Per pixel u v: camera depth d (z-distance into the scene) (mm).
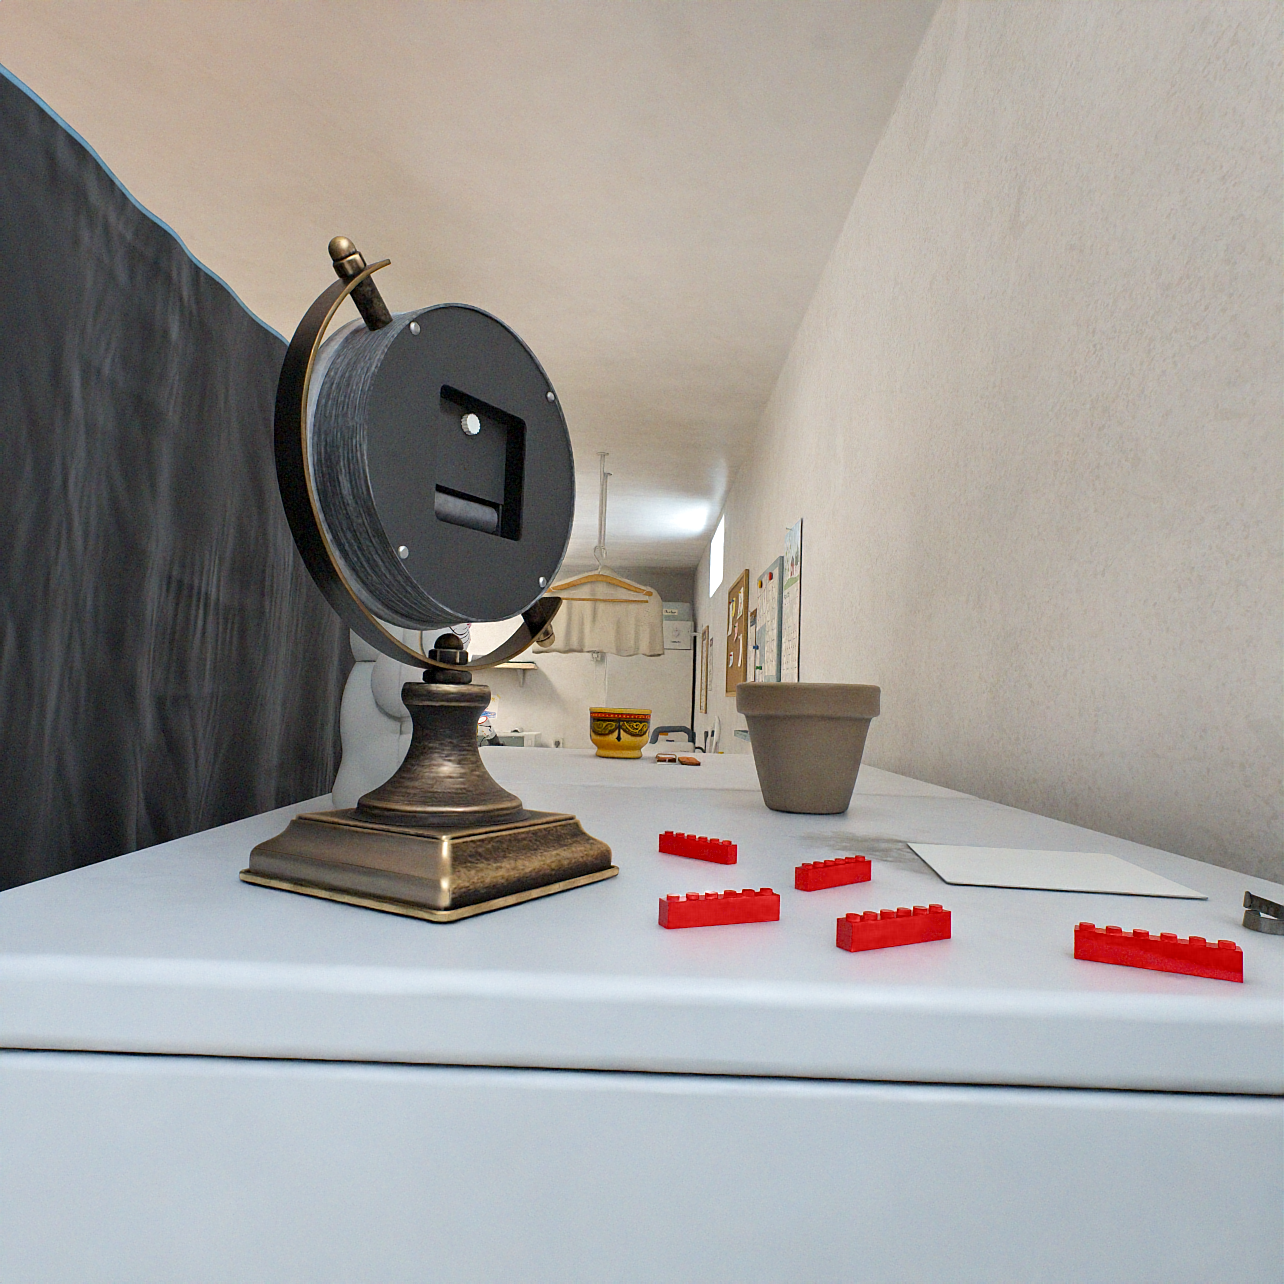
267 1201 261
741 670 3299
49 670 584
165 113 1530
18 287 547
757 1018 263
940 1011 264
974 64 1094
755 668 2890
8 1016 265
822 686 665
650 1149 261
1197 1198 259
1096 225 778
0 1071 264
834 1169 260
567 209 1788
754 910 340
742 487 3589
